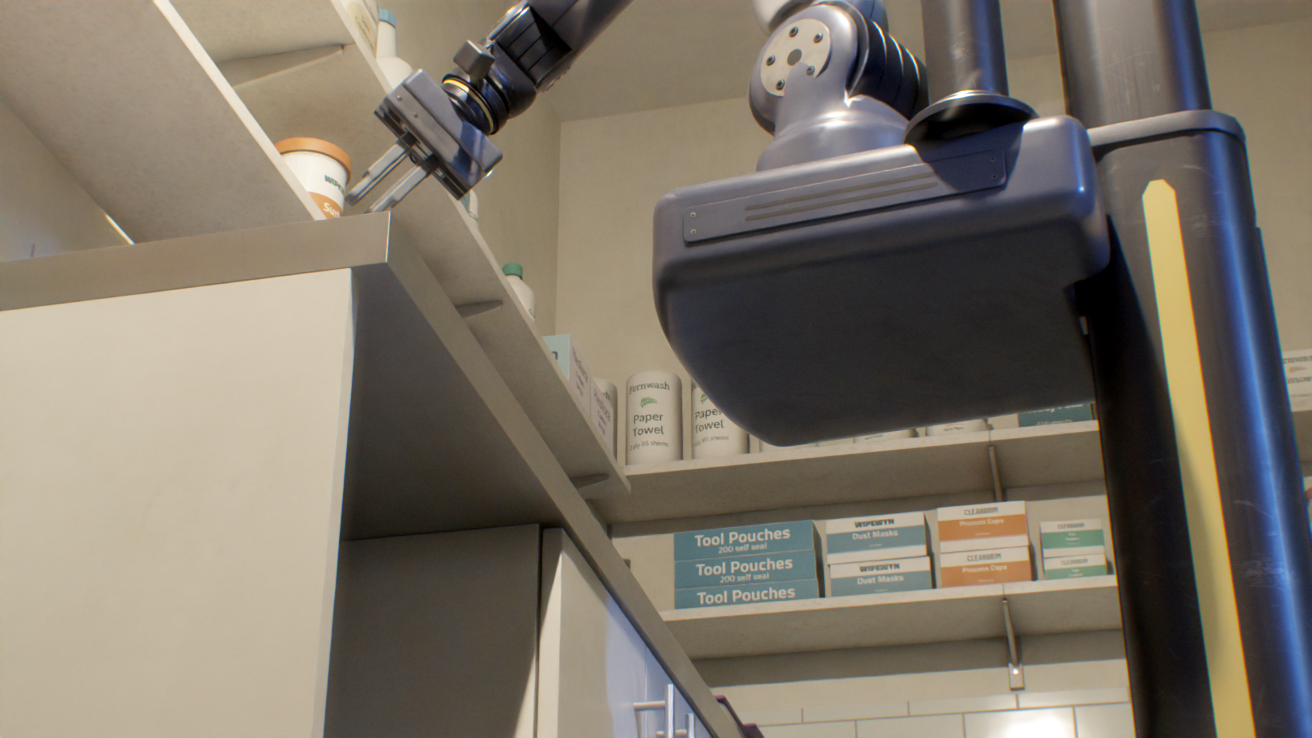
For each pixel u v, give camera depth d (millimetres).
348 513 1617
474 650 1592
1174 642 1133
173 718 1135
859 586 3535
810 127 1401
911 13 4038
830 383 1384
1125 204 1270
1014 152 1207
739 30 4095
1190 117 1280
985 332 1313
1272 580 1130
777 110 1451
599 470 3518
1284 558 1137
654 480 3702
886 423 1441
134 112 2000
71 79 1949
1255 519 1148
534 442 1550
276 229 1281
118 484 1220
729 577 3605
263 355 1238
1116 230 1265
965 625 3534
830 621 3522
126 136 2039
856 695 3624
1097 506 3674
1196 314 1218
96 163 2086
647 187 4265
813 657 3678
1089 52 1351
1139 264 1247
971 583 3480
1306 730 1088
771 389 1393
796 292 1267
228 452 1210
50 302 1301
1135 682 1150
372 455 1513
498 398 1463
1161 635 1139
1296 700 1096
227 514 1190
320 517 1172
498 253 3783
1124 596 1176
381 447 1499
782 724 3625
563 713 1567
